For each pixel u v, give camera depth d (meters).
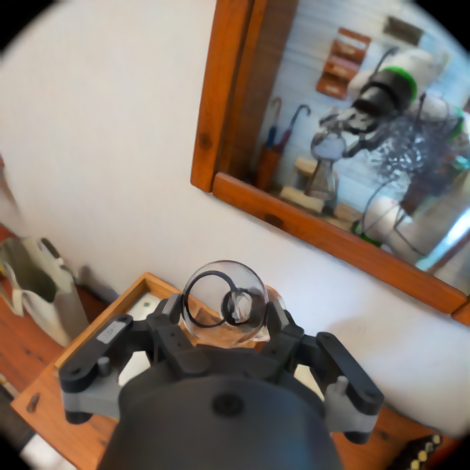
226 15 0.259
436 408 0.486
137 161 0.479
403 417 0.518
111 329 0.133
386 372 0.493
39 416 0.386
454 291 0.318
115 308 0.512
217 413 0.059
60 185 0.657
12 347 0.741
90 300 0.924
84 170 0.571
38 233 0.924
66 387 0.095
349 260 0.364
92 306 0.910
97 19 0.347
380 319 0.428
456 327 0.367
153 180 0.488
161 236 0.575
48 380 0.430
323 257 0.412
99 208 0.628
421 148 0.256
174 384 0.073
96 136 0.492
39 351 0.758
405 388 0.494
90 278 0.911
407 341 0.427
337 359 0.129
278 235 0.428
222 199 0.407
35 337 0.784
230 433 0.054
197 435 0.053
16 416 0.934
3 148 0.706
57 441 0.368
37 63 0.452
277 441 0.054
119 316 0.145
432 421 0.515
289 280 0.473
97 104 0.444
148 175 0.487
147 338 0.148
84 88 0.436
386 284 0.386
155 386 0.100
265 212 0.384
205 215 0.478
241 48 0.279
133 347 0.146
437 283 0.323
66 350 0.475
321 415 0.095
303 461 0.051
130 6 0.317
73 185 0.626
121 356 0.142
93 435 0.391
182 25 0.307
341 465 0.061
